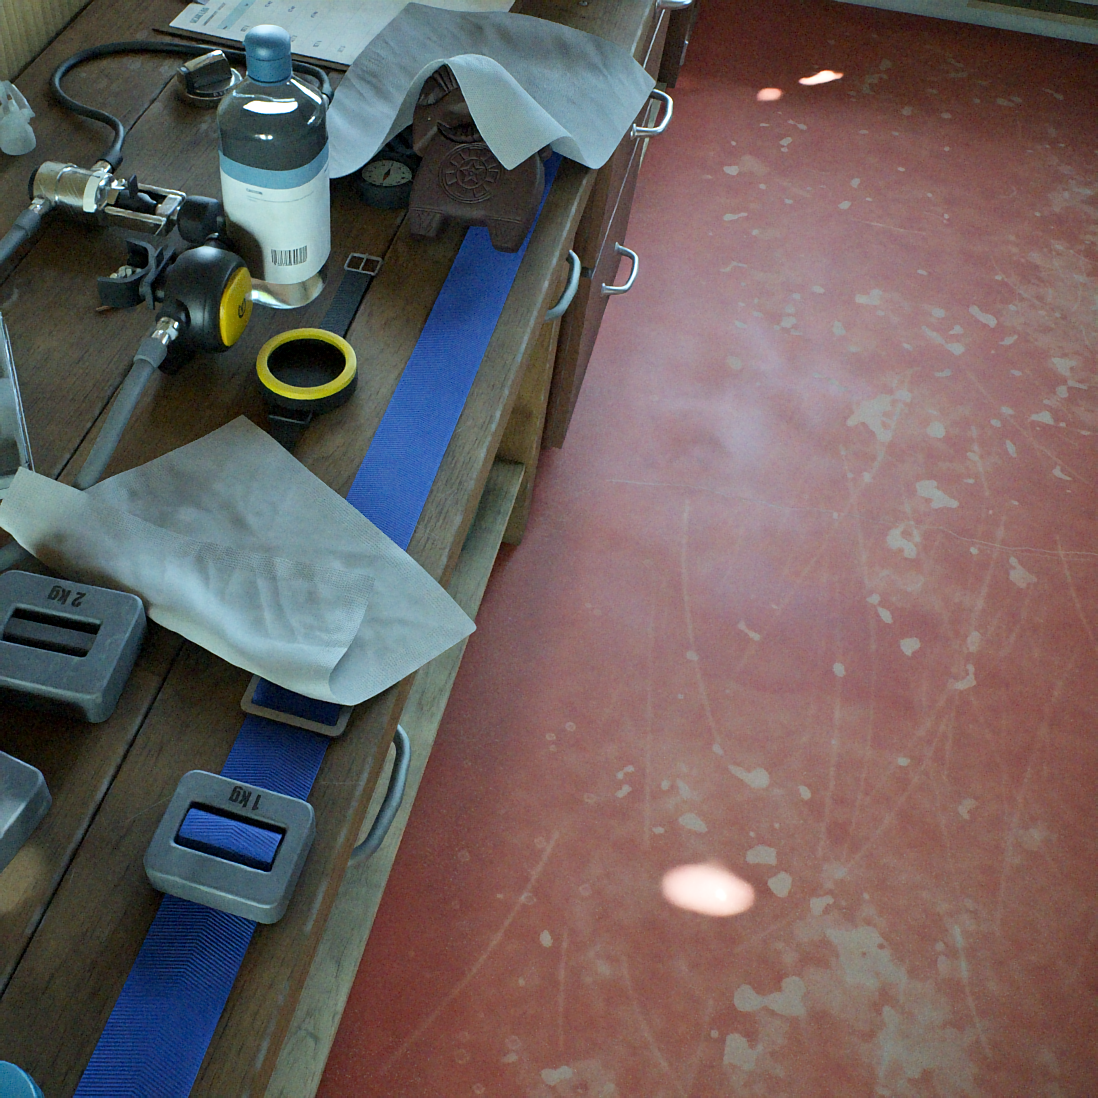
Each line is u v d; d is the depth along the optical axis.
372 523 0.796
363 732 0.700
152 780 0.677
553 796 1.596
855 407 2.081
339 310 0.934
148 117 1.099
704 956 1.465
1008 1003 1.439
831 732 1.669
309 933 0.627
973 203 2.473
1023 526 1.919
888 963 1.466
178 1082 0.574
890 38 2.893
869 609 1.806
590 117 1.115
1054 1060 1.399
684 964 1.458
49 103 1.110
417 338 0.919
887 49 2.859
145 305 0.934
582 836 1.560
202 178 1.042
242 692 0.715
